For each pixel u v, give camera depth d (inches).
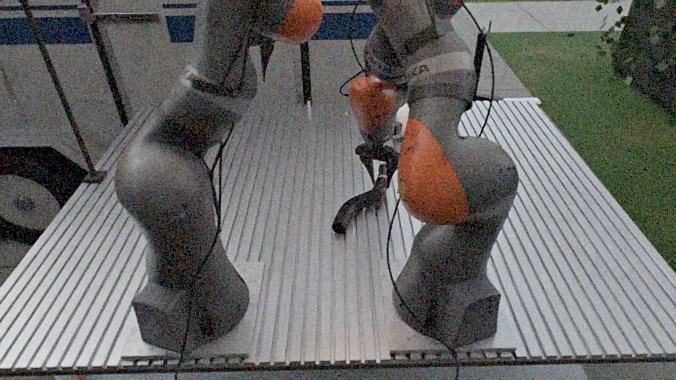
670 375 74.12
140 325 39.01
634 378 73.78
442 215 33.24
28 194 93.36
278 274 47.89
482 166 32.66
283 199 58.42
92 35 81.21
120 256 50.40
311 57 83.85
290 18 31.97
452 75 33.59
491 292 37.15
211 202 35.19
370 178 62.05
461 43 34.44
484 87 167.10
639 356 39.96
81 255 50.66
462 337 38.94
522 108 78.46
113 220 55.47
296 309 44.14
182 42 81.89
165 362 40.05
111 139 93.91
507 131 72.96
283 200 58.25
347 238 52.27
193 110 32.27
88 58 83.81
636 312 43.36
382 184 57.50
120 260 49.89
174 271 36.43
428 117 33.55
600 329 41.82
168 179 32.27
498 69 180.95
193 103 32.05
